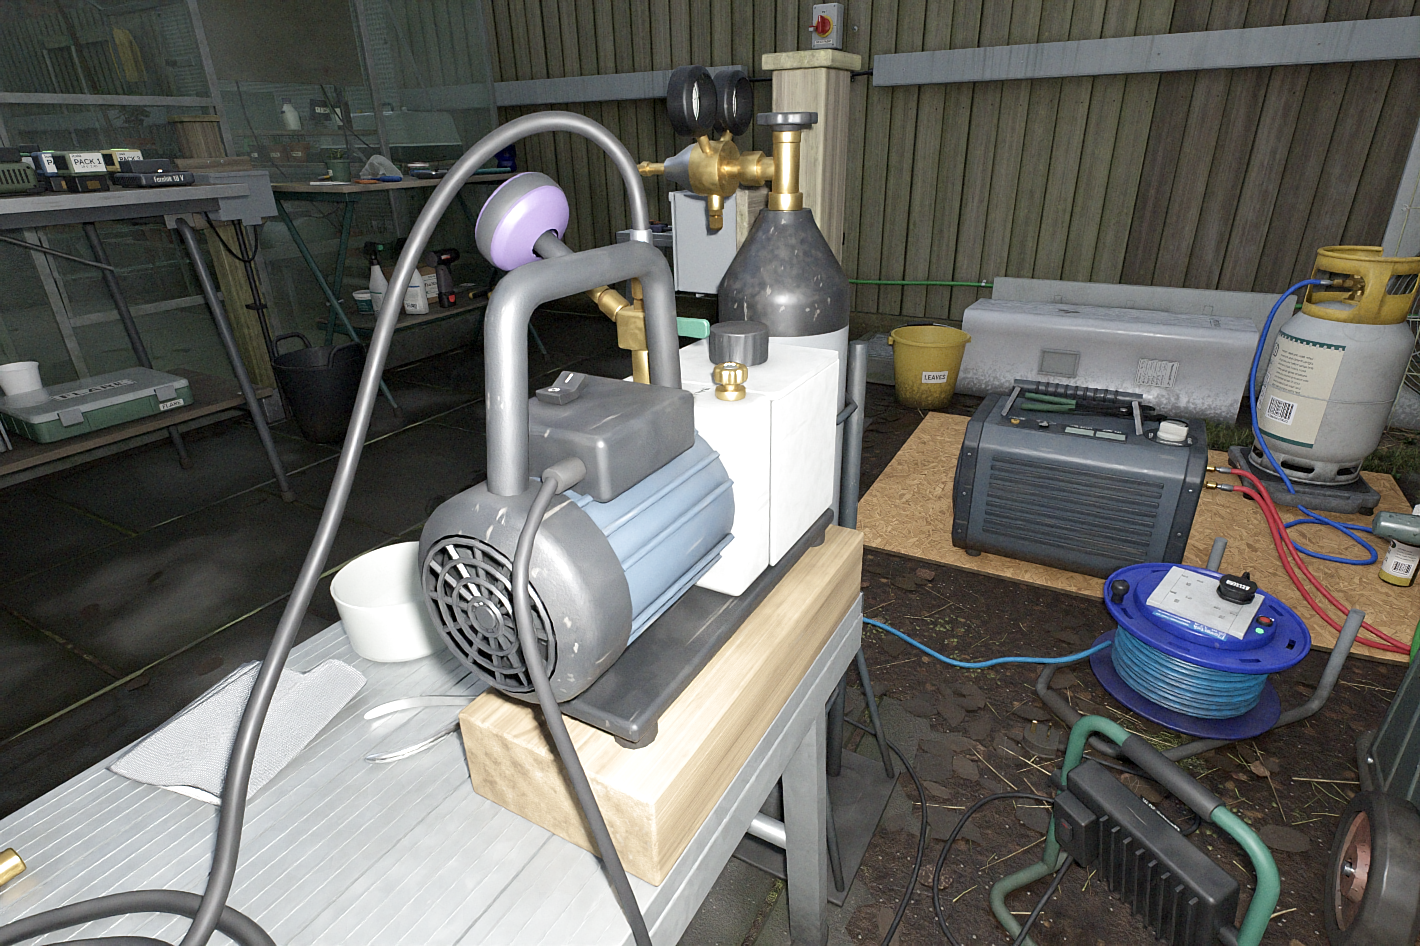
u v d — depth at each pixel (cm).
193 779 47.5
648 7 330.8
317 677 54.5
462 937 39.8
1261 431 190.3
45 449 160.9
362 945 39.1
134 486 216.1
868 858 99.9
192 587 165.6
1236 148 250.1
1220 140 251.8
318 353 253.9
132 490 213.6
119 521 195.9
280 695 54.8
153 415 179.8
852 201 318.3
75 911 40.1
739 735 47.9
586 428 37.8
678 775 41.0
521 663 38.9
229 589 164.5
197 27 237.9
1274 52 231.6
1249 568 160.9
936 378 253.6
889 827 104.1
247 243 245.4
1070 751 88.8
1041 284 283.9
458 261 357.3
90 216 155.6
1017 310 262.9
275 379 257.8
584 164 376.6
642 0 330.9
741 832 51.3
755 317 75.3
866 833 102.7
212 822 46.5
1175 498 140.0
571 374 42.7
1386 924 77.7
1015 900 94.3
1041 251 290.5
